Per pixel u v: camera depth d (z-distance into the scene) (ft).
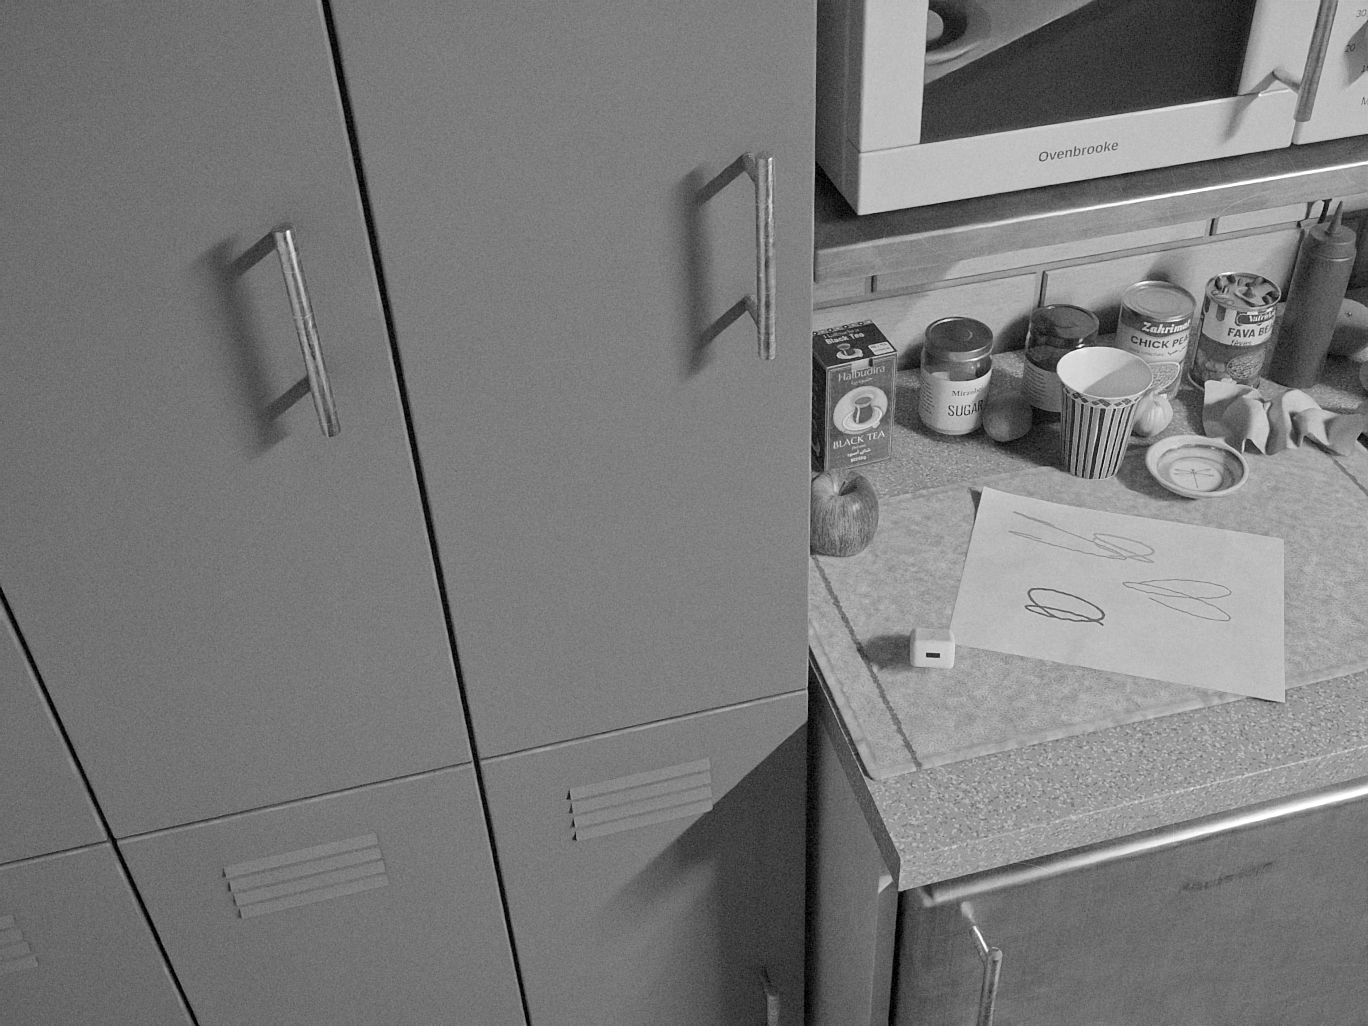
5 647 3.201
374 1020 4.345
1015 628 4.178
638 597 3.591
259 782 3.640
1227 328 4.902
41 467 2.958
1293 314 4.943
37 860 3.610
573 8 2.672
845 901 4.260
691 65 2.796
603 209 2.932
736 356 3.232
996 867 3.802
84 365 2.849
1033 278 5.221
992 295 5.220
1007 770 3.785
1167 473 4.667
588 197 2.908
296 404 3.021
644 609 3.621
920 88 3.233
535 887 4.163
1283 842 3.986
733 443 3.377
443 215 2.852
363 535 3.266
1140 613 4.207
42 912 3.720
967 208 3.503
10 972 3.823
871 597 4.306
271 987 4.131
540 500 3.334
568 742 3.846
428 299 2.953
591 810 4.025
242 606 3.299
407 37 2.627
